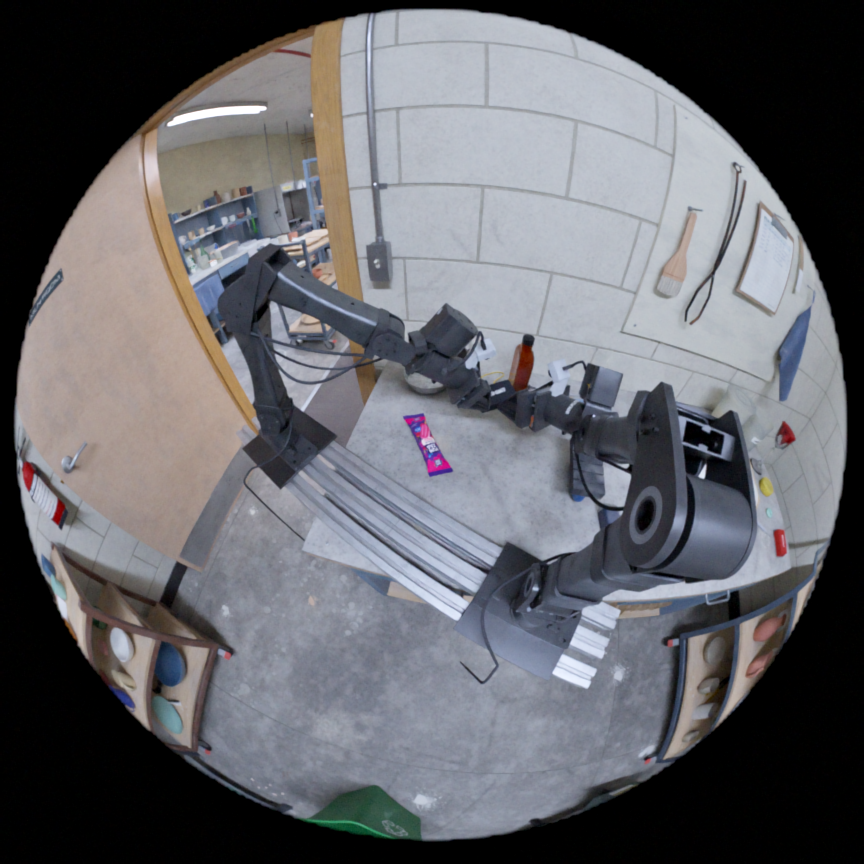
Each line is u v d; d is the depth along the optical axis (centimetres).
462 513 58.8
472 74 30.6
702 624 89.5
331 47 22.2
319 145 46.2
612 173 41.2
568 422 44.9
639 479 16.2
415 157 48.9
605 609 40.1
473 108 37.7
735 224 32.7
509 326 79.5
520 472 65.3
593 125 33.9
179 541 102.9
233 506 144.7
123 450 73.4
